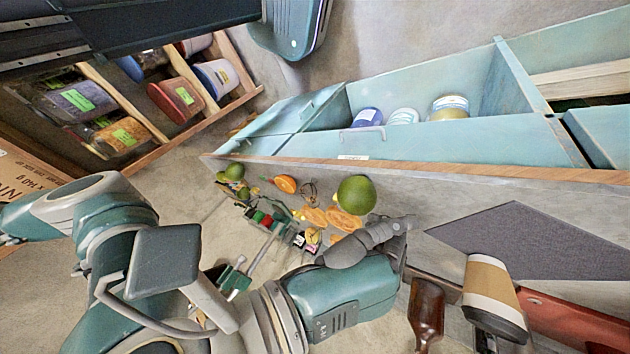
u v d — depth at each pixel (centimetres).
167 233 6.7
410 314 42.1
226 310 9.1
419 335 39.3
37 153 66.9
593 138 20.4
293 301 11.8
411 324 41.2
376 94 87.2
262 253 67.9
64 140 88.7
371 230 15.1
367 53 84.4
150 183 117.7
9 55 30.7
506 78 43.1
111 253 15.4
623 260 17.4
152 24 45.0
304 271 13.2
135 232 18.3
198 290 7.8
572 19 50.4
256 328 9.9
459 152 26.9
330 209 44.2
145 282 5.8
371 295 12.6
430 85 72.7
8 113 76.3
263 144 68.9
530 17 53.8
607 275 19.4
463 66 63.3
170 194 127.3
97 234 17.2
